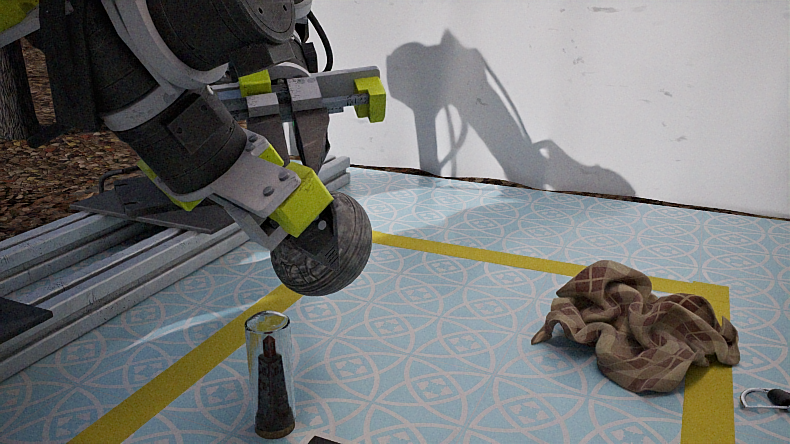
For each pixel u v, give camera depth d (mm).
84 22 303
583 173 978
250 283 695
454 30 985
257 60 310
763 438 463
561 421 481
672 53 878
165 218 744
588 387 520
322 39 694
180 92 343
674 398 507
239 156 377
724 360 541
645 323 553
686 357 518
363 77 547
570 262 745
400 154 1103
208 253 738
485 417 485
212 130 351
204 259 733
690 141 901
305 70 531
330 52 703
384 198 957
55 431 471
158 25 302
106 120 344
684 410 493
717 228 844
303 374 537
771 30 826
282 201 335
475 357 561
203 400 505
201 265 730
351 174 1072
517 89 985
